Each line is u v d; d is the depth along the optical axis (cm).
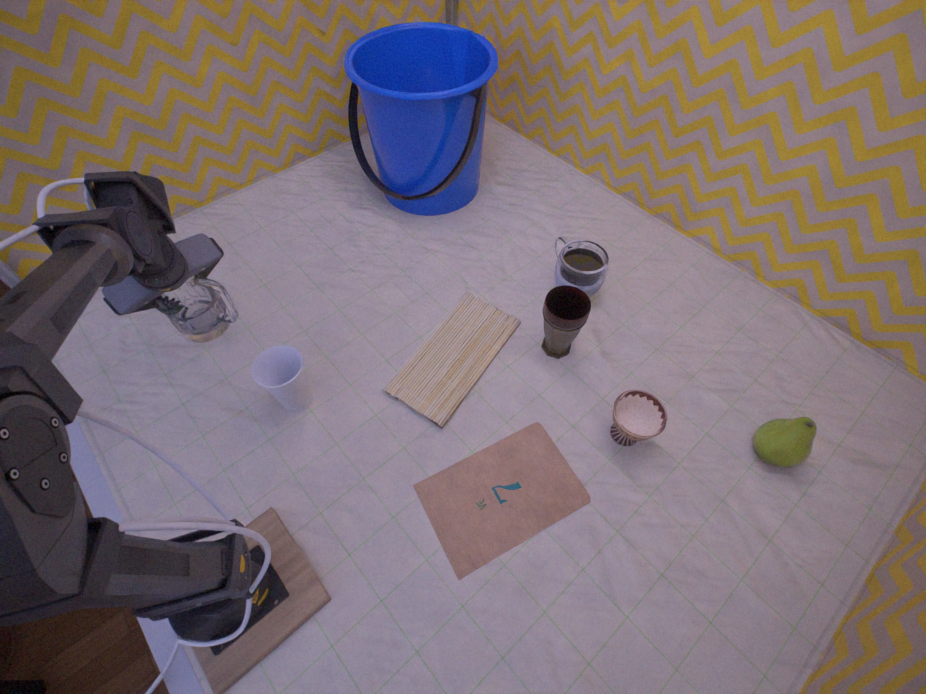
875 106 63.6
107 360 78.8
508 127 118.8
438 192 90.1
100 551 30.4
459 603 59.0
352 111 96.6
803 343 82.0
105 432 71.5
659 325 83.9
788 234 81.4
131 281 57.7
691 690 54.3
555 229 97.8
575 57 93.7
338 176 107.1
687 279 90.2
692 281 89.9
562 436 71.8
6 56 68.2
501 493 66.7
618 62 87.5
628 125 93.1
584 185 106.0
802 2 63.3
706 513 65.5
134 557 34.5
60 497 26.6
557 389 76.4
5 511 23.3
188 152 92.4
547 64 99.6
